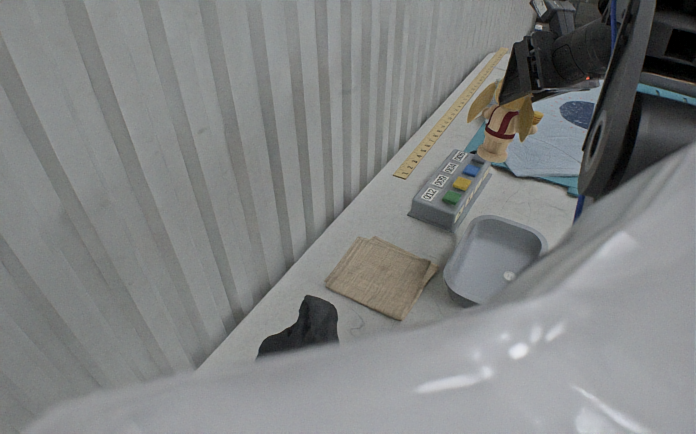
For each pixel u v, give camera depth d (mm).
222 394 75
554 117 1022
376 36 721
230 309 642
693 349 69
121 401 57
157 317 489
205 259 550
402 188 843
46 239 342
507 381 67
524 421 61
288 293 648
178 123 431
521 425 61
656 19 194
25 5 262
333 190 782
